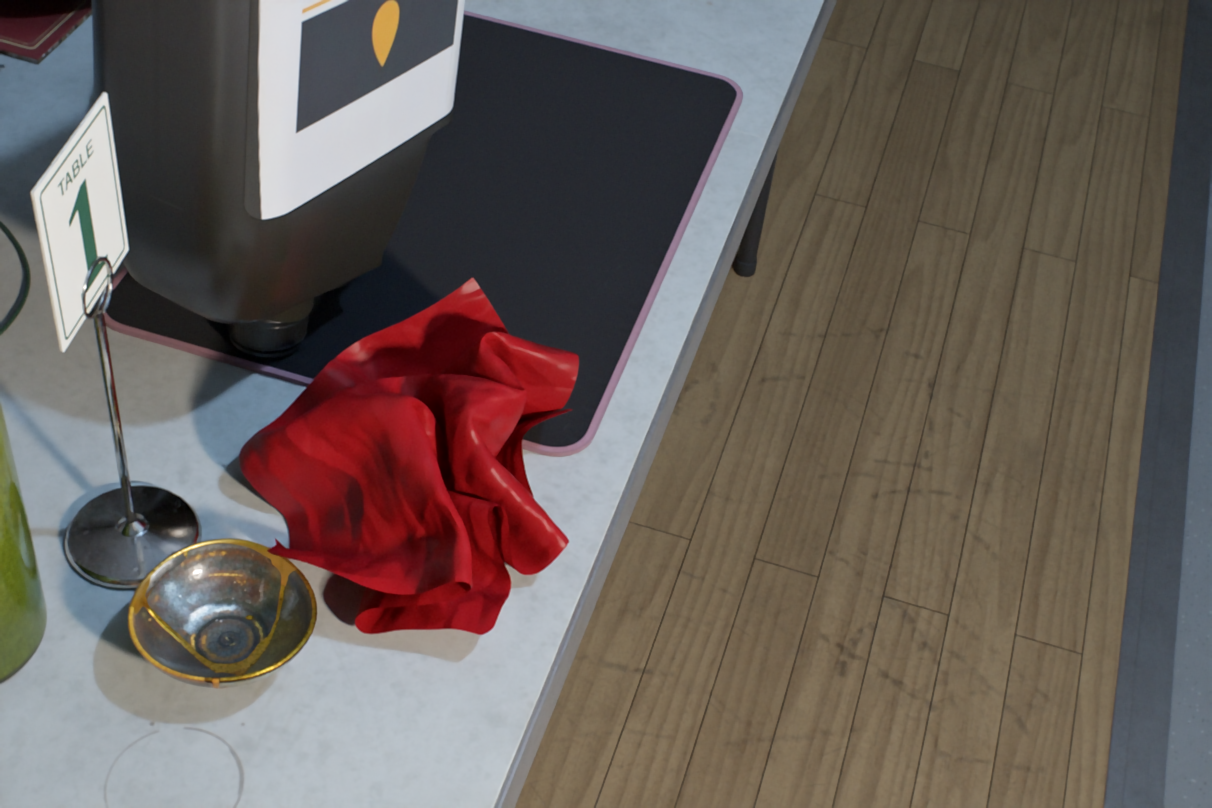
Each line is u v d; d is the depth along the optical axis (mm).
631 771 1701
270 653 844
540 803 1665
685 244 1126
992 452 2070
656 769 1705
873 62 2658
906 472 2032
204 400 983
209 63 801
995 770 1742
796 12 1343
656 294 1082
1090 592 1925
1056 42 2751
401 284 1065
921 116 2566
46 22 1228
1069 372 2187
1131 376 2193
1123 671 1847
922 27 2745
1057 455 2077
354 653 867
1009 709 1799
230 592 868
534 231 1114
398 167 949
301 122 841
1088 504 2023
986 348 2205
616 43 1288
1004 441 2085
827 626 1855
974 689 1813
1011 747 1765
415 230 1104
